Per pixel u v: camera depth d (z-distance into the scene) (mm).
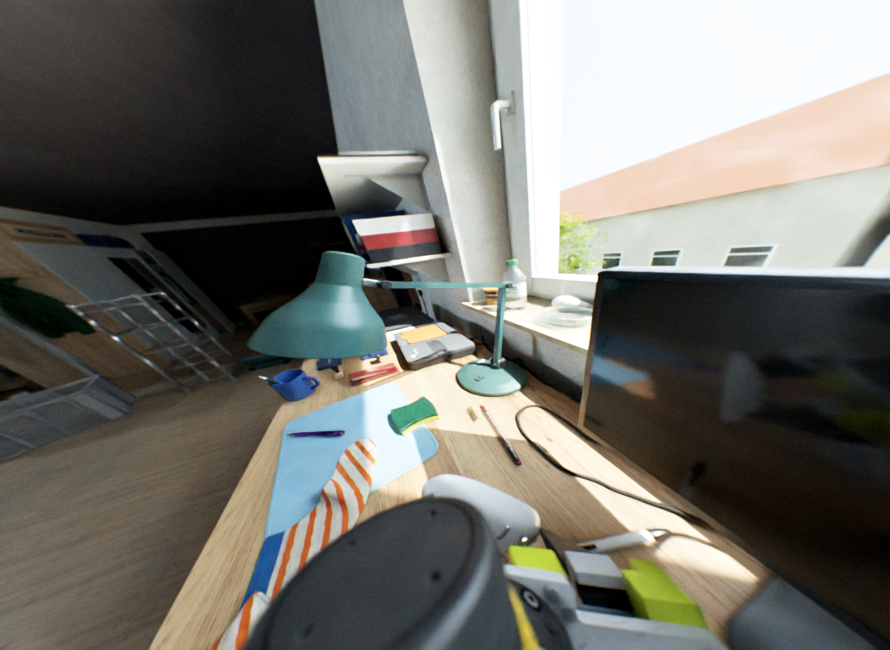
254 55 1036
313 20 925
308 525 278
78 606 606
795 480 121
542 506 265
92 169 1750
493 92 542
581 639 83
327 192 3044
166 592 610
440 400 481
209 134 1535
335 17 749
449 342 687
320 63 1123
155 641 204
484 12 474
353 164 566
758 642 159
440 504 71
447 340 705
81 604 610
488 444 358
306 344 196
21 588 664
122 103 1192
